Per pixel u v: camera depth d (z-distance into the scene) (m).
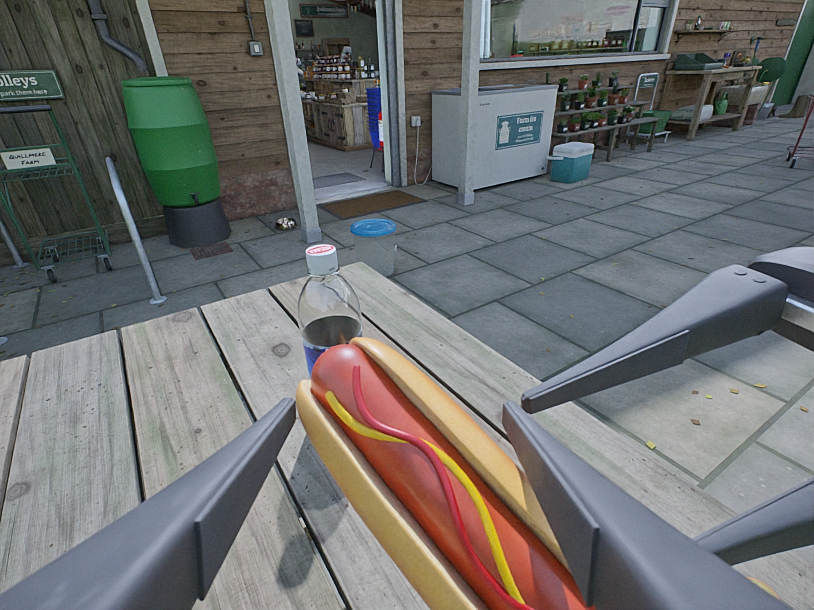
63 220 3.053
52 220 3.016
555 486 0.102
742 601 0.063
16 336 2.164
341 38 14.948
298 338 0.710
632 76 5.802
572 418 0.532
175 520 0.080
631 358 0.172
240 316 0.780
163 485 0.467
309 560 0.390
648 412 1.552
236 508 0.100
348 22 15.253
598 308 2.199
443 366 0.631
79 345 0.714
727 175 4.408
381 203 3.959
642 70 5.857
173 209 3.050
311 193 3.018
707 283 0.197
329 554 0.395
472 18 3.156
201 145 2.922
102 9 2.731
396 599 0.360
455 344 0.679
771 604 0.063
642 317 2.110
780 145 5.630
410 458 0.132
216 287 2.573
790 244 2.822
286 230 3.416
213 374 0.633
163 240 3.320
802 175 4.298
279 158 3.710
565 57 5.103
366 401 0.140
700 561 0.072
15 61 2.619
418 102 4.215
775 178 4.242
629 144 6.103
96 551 0.071
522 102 4.040
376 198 4.111
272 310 0.795
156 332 0.741
